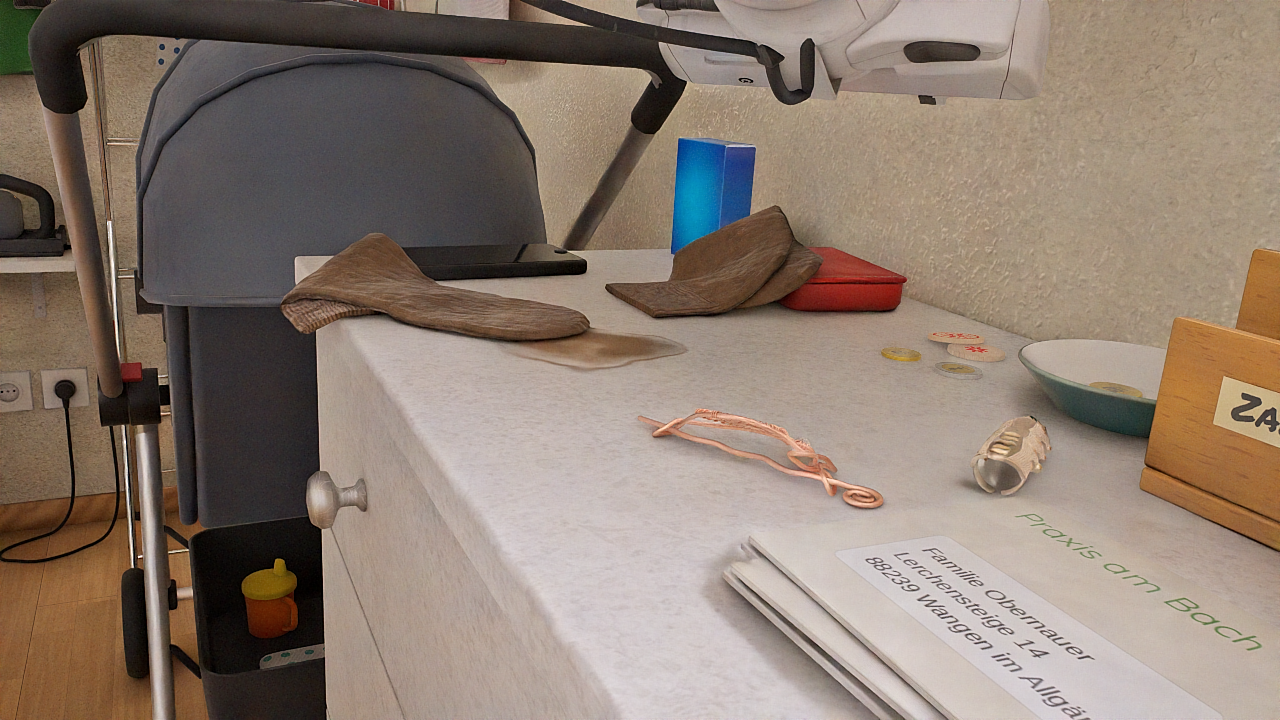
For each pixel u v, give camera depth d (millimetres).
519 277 717
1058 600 274
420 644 486
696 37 432
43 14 693
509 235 964
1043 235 641
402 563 513
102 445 2137
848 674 249
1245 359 353
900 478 392
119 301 1788
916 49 432
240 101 899
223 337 1006
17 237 1874
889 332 625
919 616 261
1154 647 254
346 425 648
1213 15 531
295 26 742
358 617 653
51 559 1988
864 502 362
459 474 370
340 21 755
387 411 462
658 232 1131
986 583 281
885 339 607
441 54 801
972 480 395
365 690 646
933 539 306
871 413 468
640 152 1008
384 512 549
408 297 588
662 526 338
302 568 1602
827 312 668
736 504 359
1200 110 540
